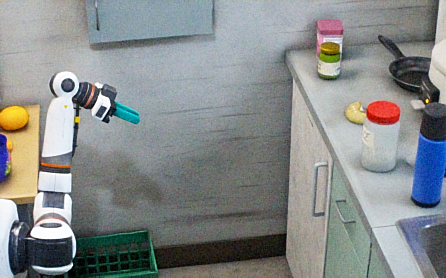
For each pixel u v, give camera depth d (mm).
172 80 2903
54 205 2141
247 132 3052
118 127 2963
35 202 2151
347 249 2407
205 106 2973
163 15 2680
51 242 1817
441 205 2171
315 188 2586
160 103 2941
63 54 2792
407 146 2404
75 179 3045
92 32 2672
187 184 3127
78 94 2185
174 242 3254
